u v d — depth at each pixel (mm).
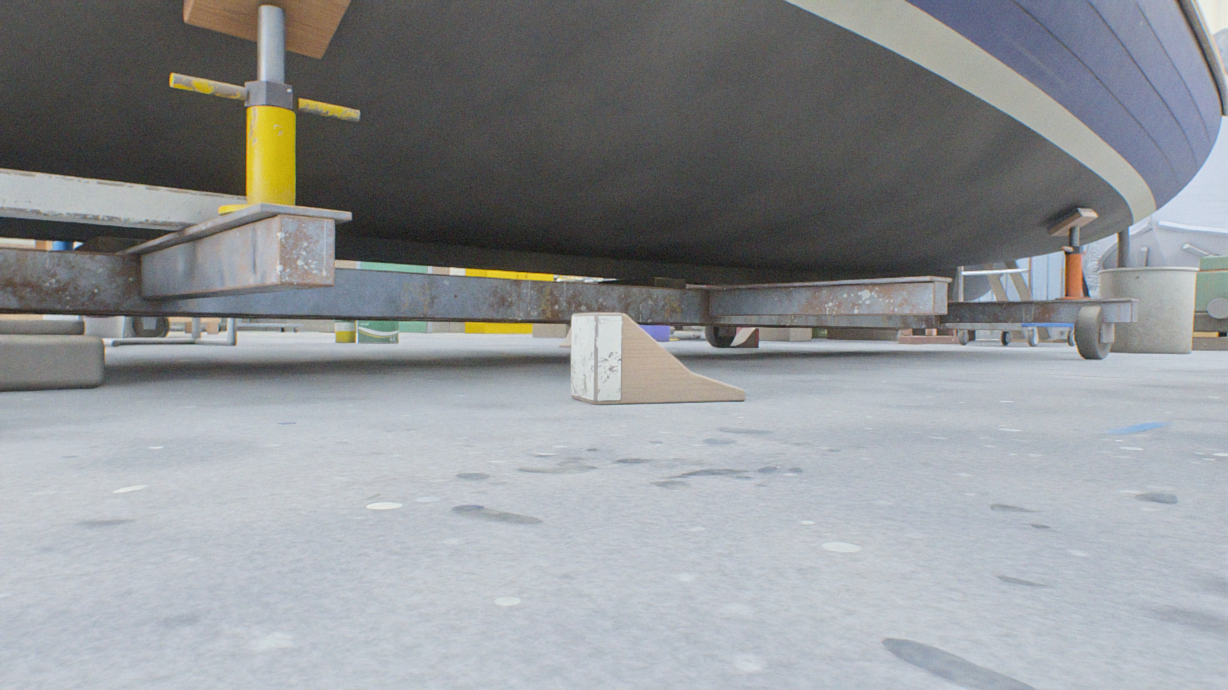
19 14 729
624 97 1082
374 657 167
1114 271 3211
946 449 477
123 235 1257
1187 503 330
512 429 549
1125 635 184
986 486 362
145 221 811
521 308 1494
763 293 1719
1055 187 2042
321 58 827
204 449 445
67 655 166
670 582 219
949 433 554
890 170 1562
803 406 744
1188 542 267
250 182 739
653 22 972
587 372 745
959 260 2661
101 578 217
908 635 182
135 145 971
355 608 196
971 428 585
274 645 173
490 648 172
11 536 259
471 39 902
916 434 546
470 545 254
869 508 314
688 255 1963
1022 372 1468
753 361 1866
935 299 1433
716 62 1076
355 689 152
